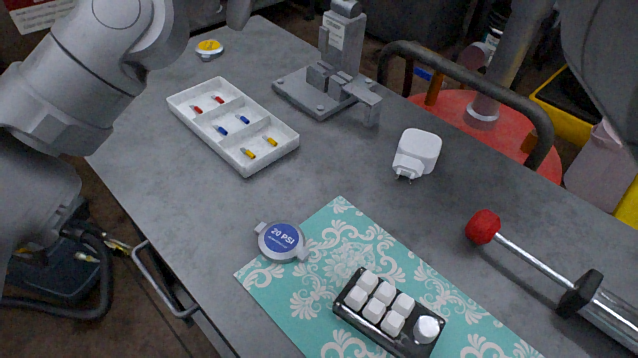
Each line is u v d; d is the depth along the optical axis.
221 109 0.585
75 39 0.213
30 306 1.182
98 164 0.512
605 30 0.067
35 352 1.160
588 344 0.381
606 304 0.367
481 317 0.393
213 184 0.498
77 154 0.240
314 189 0.501
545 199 0.510
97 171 0.503
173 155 0.530
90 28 0.213
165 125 0.572
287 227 0.441
